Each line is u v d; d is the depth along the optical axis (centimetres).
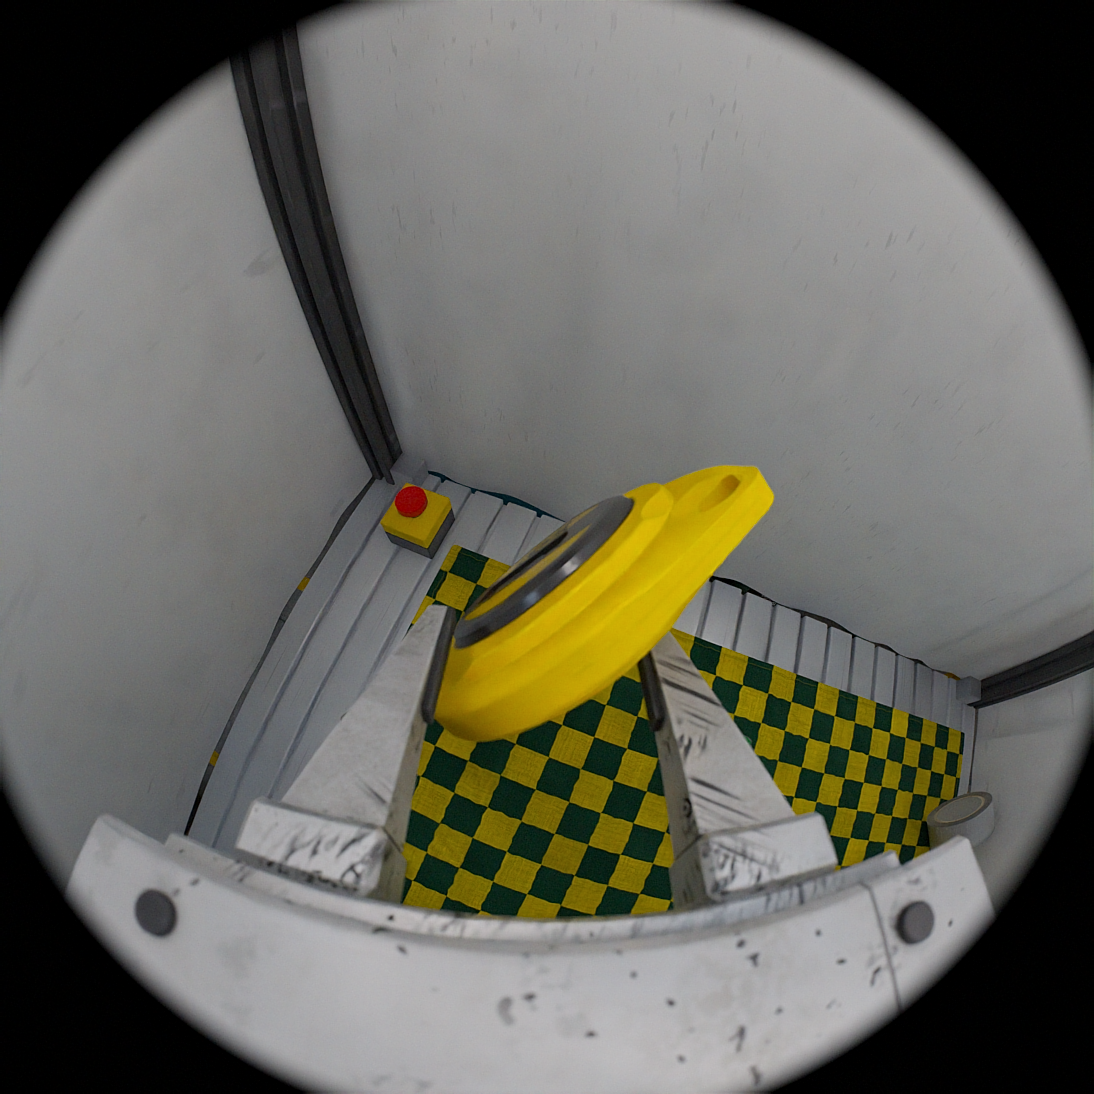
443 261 29.4
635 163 18.1
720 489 9.5
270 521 42.6
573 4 9.2
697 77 11.7
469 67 14.2
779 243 19.1
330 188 24.7
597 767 43.5
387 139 20.1
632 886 36.9
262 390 34.7
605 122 16.3
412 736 7.2
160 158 11.9
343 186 24.2
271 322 31.5
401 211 26.1
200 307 23.4
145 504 25.7
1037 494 19.5
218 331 26.4
